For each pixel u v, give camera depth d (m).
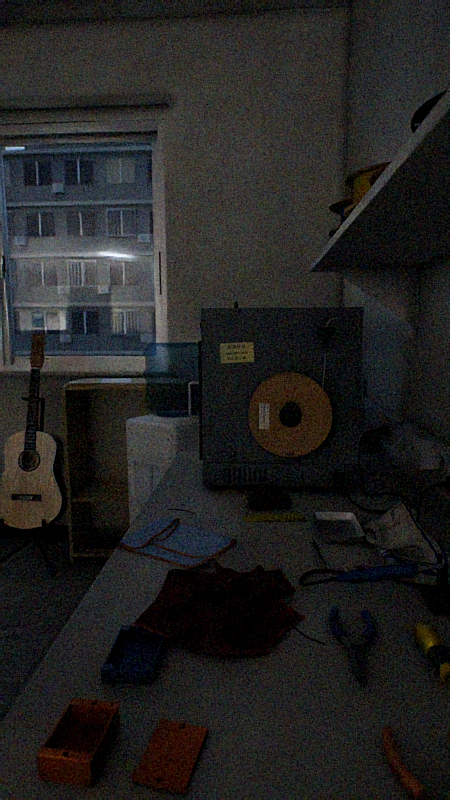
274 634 0.664
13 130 2.483
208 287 2.516
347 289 2.342
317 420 1.157
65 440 2.349
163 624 0.664
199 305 2.532
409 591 0.779
